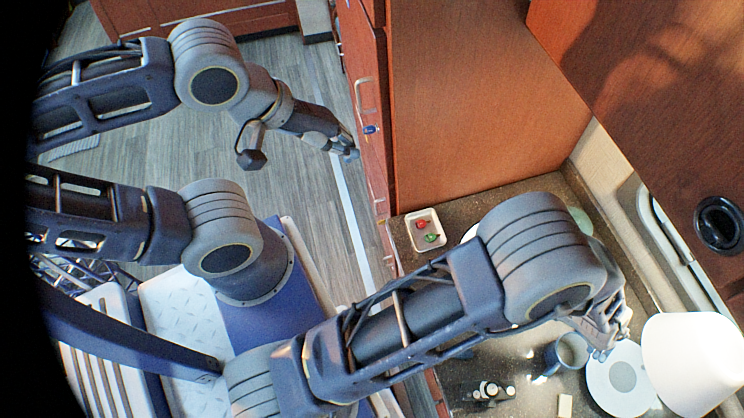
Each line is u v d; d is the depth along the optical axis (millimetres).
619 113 461
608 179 1008
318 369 358
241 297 614
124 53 301
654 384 601
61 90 257
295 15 2654
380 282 1856
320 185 2117
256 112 396
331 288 1815
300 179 2125
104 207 392
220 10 2403
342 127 523
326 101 2462
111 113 2244
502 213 337
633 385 847
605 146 985
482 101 773
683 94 366
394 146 811
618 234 1019
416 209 1065
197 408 565
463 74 688
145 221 419
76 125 2158
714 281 384
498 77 730
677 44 355
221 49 326
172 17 2294
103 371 517
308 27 2636
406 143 796
